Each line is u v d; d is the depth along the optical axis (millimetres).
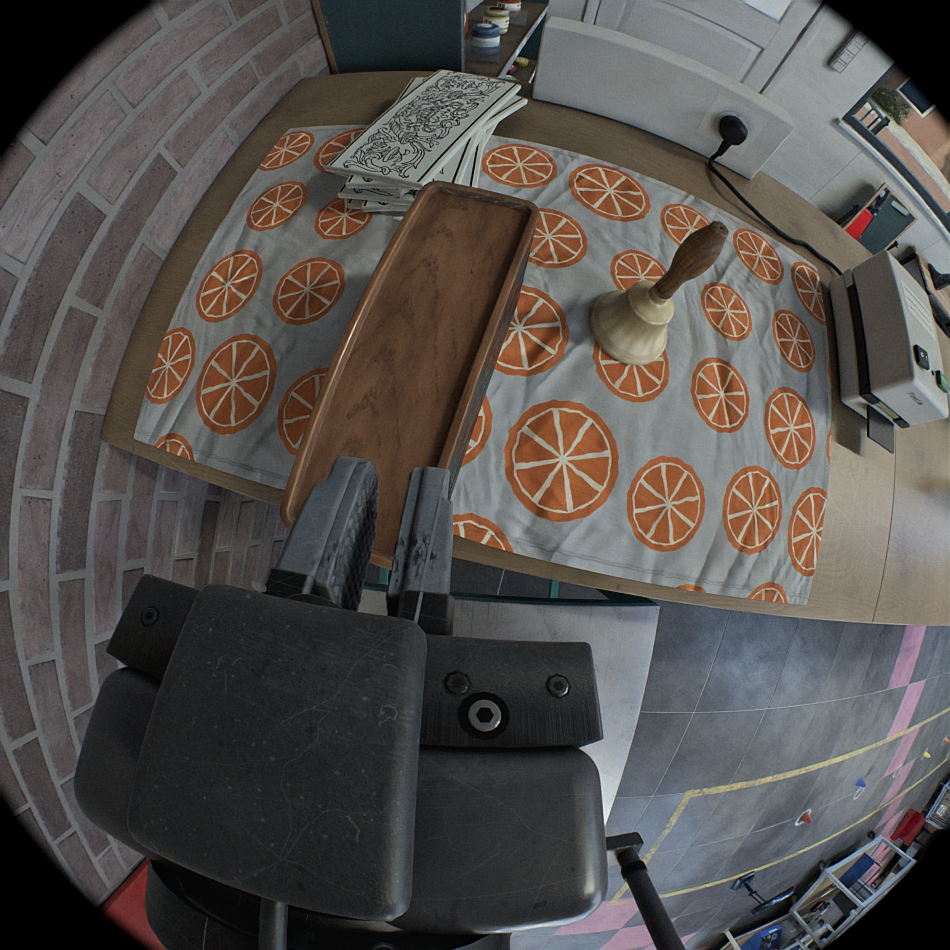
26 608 183
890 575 324
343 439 190
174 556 486
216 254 314
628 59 241
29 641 179
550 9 808
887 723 1260
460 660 58
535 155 336
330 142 329
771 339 332
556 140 340
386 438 191
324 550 77
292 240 318
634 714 453
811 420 328
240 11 145
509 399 314
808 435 327
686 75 233
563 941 1088
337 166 275
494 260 200
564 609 460
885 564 324
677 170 346
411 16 276
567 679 58
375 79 343
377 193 298
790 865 1156
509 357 317
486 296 199
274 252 316
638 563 309
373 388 193
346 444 190
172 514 470
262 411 305
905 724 1265
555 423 314
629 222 333
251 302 311
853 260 358
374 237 320
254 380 307
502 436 312
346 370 193
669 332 325
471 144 290
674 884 1147
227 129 290
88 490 289
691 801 1199
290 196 322
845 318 313
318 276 316
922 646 1308
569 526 309
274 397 306
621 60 245
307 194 322
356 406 192
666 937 133
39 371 186
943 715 1287
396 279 197
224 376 306
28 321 152
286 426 305
